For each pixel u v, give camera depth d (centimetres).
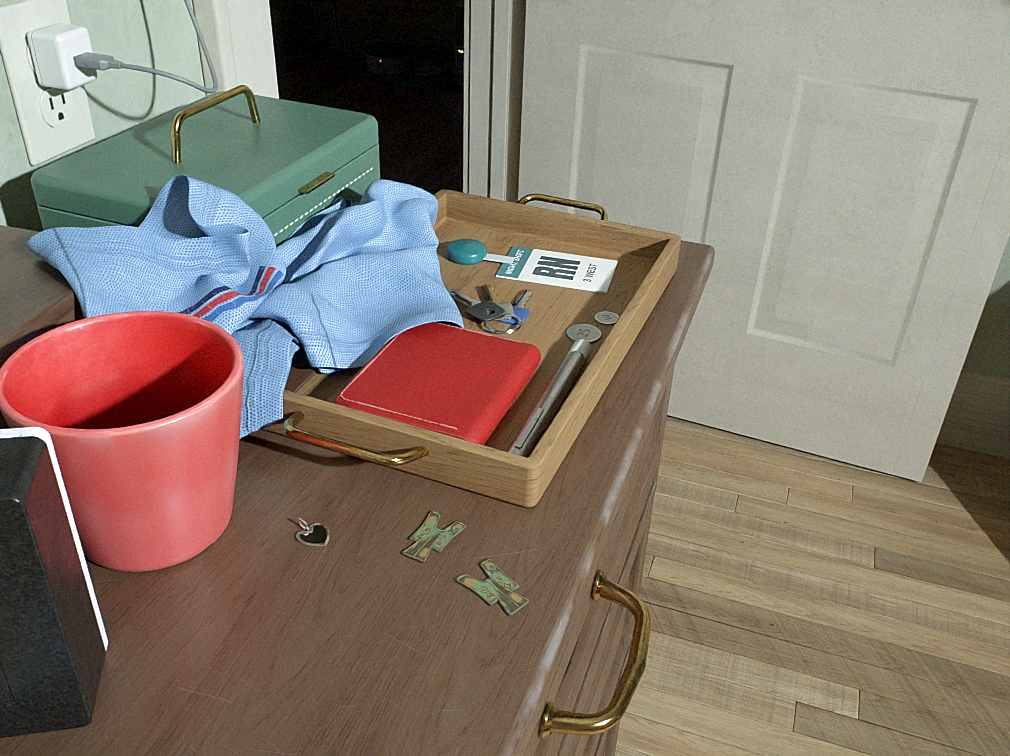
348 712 39.9
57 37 67.9
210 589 45.4
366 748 38.5
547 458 50.7
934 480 191.8
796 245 175.3
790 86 161.7
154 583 45.6
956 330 171.2
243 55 92.4
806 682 148.5
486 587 46.0
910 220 165.0
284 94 388.1
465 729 39.4
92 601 40.0
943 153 157.8
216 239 59.8
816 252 174.5
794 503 184.3
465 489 52.0
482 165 197.1
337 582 46.1
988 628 159.2
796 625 158.2
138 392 49.7
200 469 43.5
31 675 36.7
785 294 181.0
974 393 193.9
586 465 54.4
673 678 148.2
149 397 50.0
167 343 48.7
